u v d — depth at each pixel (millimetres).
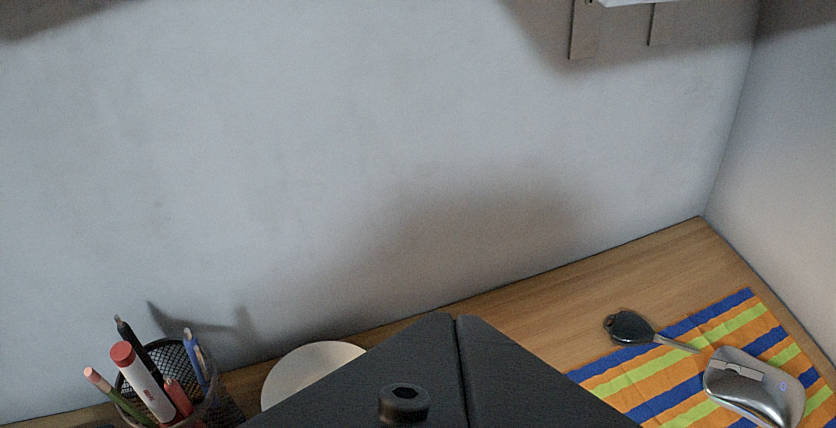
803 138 443
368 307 506
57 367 419
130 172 342
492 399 69
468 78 391
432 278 511
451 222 475
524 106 424
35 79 279
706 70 471
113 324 413
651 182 542
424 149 417
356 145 394
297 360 476
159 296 413
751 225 544
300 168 389
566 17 386
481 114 415
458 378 76
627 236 585
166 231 380
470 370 78
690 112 499
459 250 500
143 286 402
